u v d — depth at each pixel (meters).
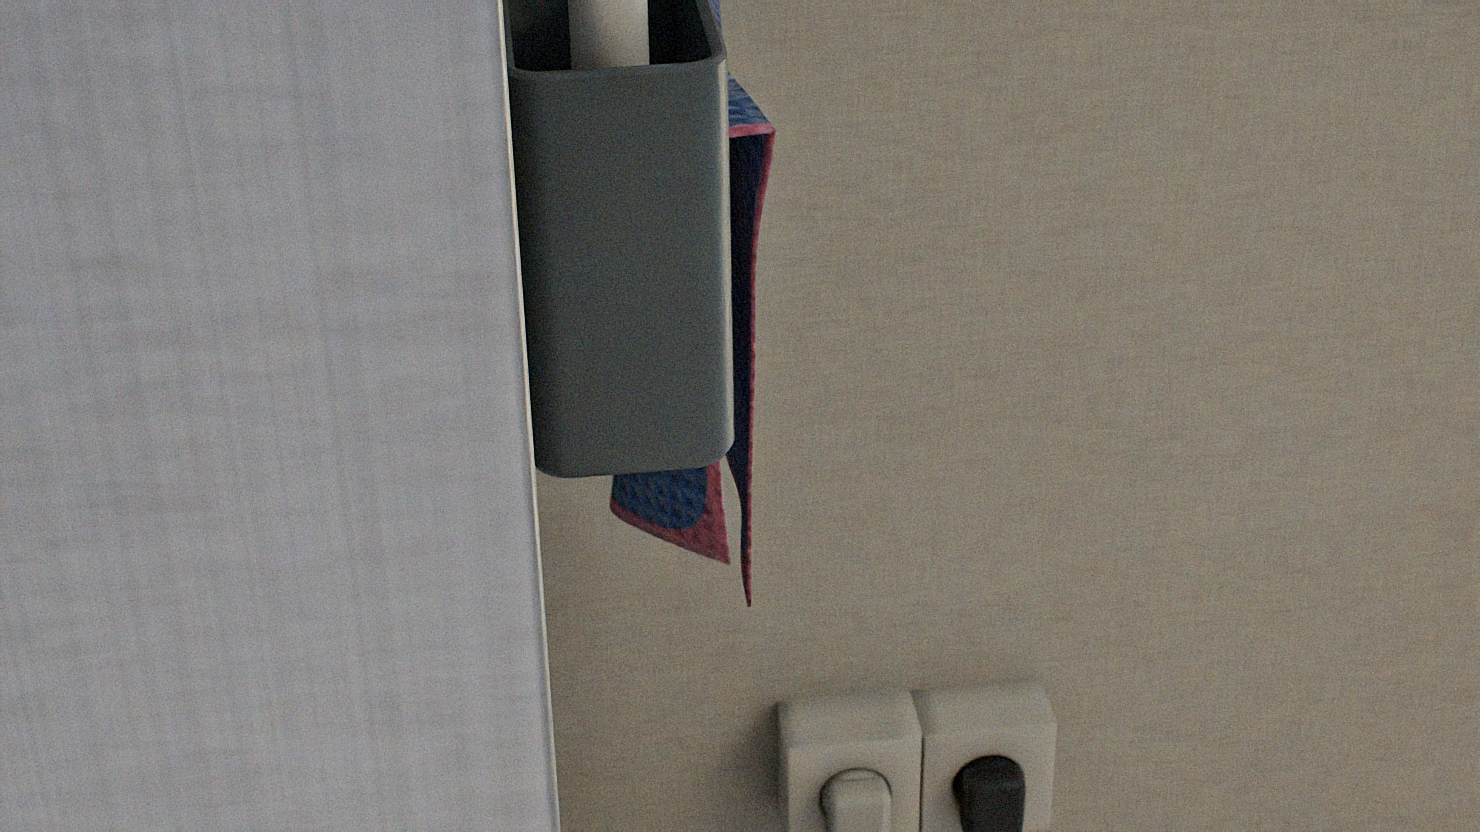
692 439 0.473
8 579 0.319
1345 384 1.243
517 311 0.308
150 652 0.328
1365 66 1.148
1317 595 1.314
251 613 0.327
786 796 1.291
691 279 0.454
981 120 1.137
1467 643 1.346
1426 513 1.294
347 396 0.311
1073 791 1.365
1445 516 1.297
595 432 0.469
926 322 1.191
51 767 0.336
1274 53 1.138
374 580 0.326
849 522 1.248
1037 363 1.212
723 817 1.341
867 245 1.164
